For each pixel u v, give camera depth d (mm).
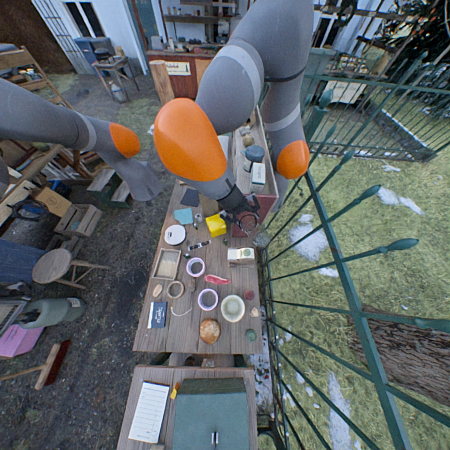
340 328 1316
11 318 824
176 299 663
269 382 1124
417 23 2366
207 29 4003
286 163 573
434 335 816
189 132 210
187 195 966
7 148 1071
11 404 985
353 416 1030
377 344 1065
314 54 1597
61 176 2014
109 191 1880
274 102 408
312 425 600
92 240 1676
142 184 852
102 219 1823
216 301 622
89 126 464
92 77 4587
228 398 403
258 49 305
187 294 676
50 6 3508
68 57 4385
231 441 361
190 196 963
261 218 621
